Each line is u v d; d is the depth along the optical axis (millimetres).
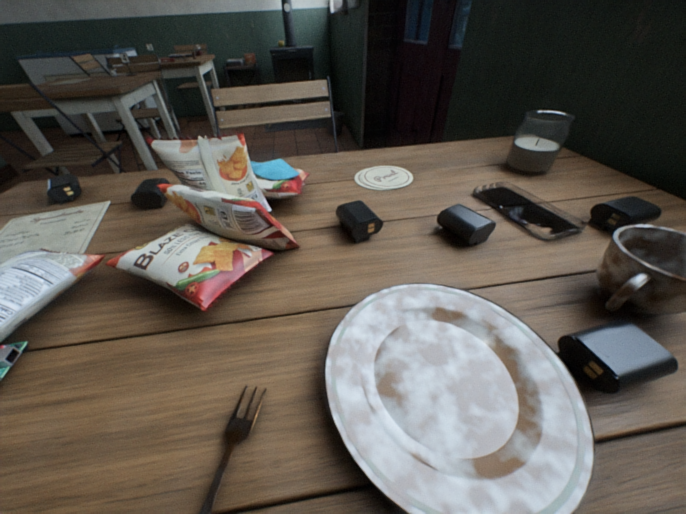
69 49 3365
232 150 320
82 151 1651
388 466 176
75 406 229
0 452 205
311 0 3388
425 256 352
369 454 181
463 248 361
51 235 423
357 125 2752
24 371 255
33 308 277
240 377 241
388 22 2149
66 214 471
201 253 294
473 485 169
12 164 2817
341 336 249
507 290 304
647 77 497
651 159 506
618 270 256
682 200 426
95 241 409
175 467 194
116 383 242
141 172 602
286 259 360
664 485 176
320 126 3362
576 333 228
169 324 288
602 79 569
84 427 216
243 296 314
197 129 3504
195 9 3295
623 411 209
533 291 301
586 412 193
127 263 299
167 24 3344
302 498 182
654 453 188
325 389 231
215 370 247
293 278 332
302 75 3412
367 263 347
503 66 822
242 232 314
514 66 782
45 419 222
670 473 180
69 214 470
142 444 206
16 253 391
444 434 196
